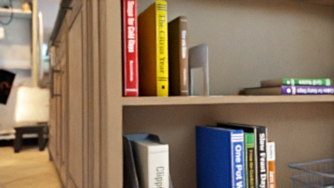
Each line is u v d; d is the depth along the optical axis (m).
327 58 1.221
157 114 0.924
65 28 1.359
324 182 1.193
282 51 1.129
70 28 1.303
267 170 0.854
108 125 0.637
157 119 0.923
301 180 1.146
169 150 0.936
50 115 2.388
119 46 0.673
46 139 3.539
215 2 1.019
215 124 1.005
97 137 0.735
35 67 3.530
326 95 0.944
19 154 2.924
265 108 1.089
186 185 0.955
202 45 0.870
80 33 0.974
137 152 0.798
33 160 2.609
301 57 1.166
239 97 0.815
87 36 0.857
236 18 1.051
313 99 0.921
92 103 0.807
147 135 0.905
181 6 0.968
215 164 0.871
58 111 1.746
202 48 0.870
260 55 1.088
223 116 1.018
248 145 0.822
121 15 0.715
